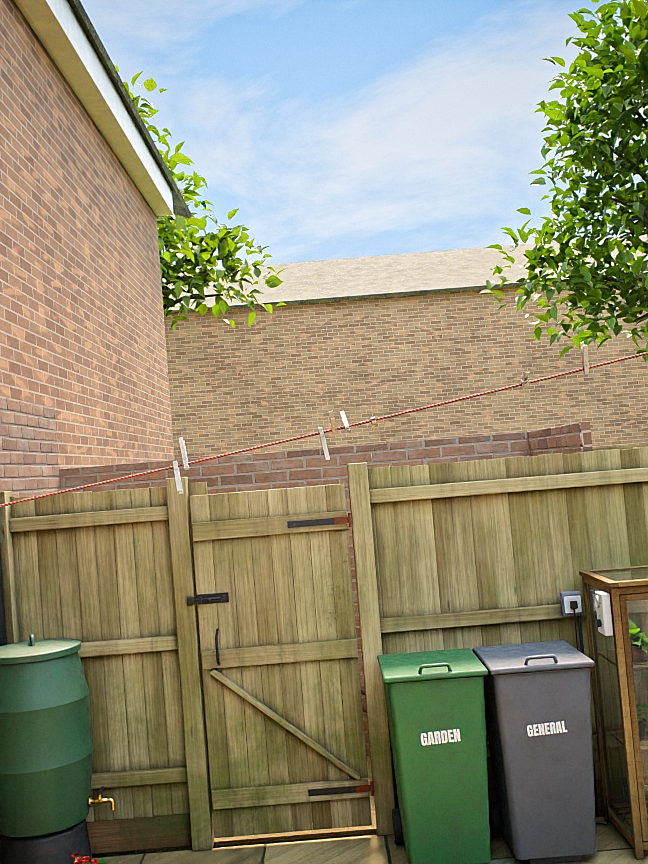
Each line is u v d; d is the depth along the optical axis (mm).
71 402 6570
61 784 4218
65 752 4236
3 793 4187
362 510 4761
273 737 4727
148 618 4819
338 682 4739
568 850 4193
